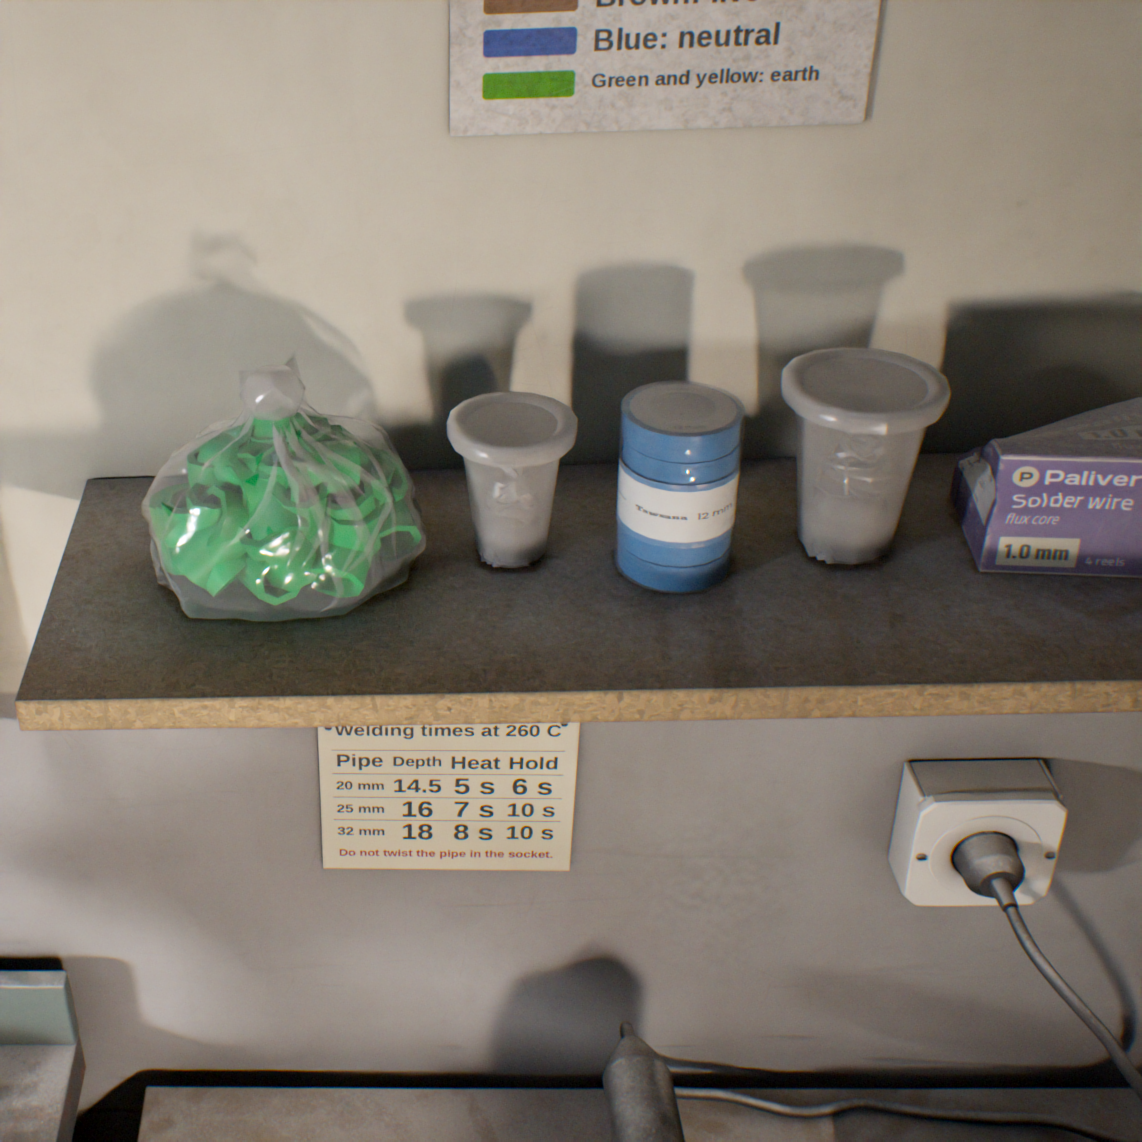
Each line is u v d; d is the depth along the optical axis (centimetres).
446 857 97.3
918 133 73.1
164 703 67.4
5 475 85.7
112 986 105.6
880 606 69.5
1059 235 75.1
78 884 101.0
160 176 76.5
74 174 76.7
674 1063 106.0
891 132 73.1
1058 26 70.2
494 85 72.9
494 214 76.4
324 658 69.0
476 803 94.9
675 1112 87.9
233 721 67.6
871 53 71.0
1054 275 76.1
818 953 100.0
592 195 75.6
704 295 77.8
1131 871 94.9
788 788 93.3
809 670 65.8
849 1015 102.6
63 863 100.1
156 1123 104.6
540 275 77.8
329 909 100.7
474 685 66.6
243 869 99.4
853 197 74.8
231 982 104.7
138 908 101.7
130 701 67.4
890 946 99.3
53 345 81.5
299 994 104.9
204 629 71.7
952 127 72.8
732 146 73.9
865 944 99.3
